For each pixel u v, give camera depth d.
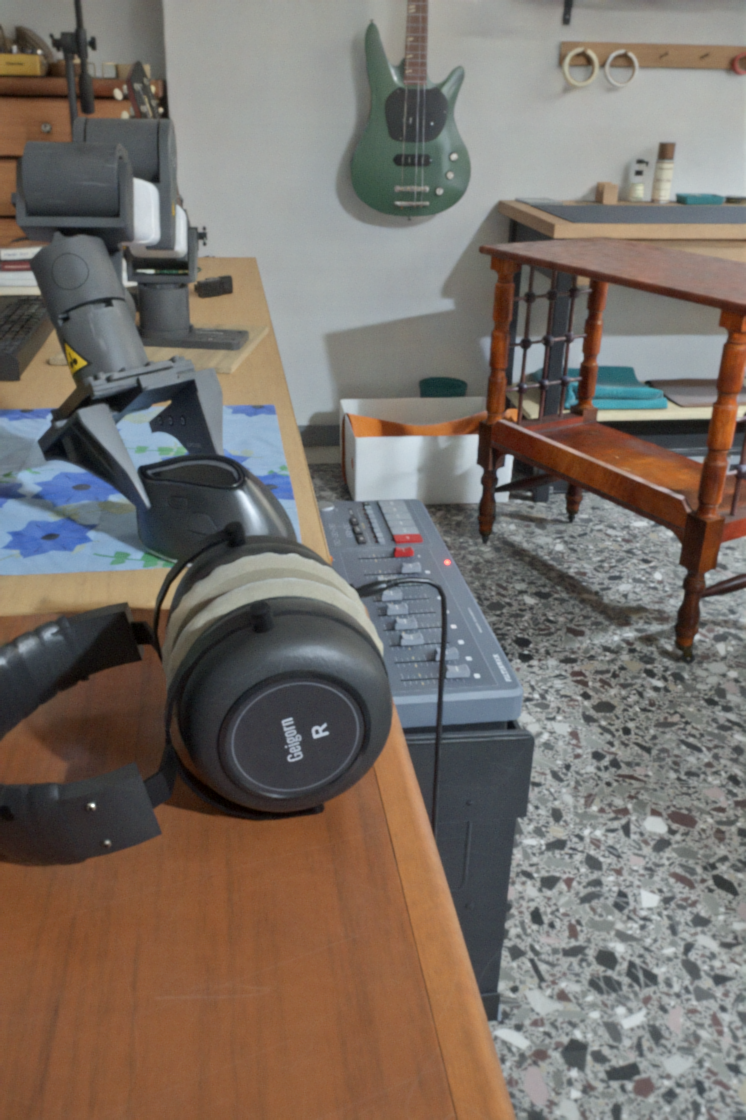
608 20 2.848
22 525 0.770
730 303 1.743
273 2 2.723
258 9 2.726
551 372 2.697
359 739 0.447
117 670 0.587
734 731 1.858
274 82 2.805
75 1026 0.367
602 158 3.003
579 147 2.981
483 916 1.117
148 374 0.728
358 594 0.536
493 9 2.799
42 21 2.898
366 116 2.871
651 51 2.879
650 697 1.956
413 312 3.122
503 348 2.344
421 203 2.867
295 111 2.842
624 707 1.923
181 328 1.254
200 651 0.426
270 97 2.819
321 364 3.153
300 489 0.851
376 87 2.753
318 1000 0.379
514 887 1.486
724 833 1.603
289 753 0.441
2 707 0.512
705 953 1.380
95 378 0.714
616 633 2.182
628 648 2.125
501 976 1.338
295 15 2.743
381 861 0.448
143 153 0.960
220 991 0.382
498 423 2.386
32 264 0.745
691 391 3.130
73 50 2.292
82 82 2.330
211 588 0.476
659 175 2.953
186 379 0.735
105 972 0.389
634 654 2.103
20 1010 0.373
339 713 0.439
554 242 2.347
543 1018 1.279
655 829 1.609
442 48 2.823
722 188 3.085
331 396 3.200
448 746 0.999
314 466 3.085
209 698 0.425
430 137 2.811
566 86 2.906
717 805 1.665
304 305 3.071
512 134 2.942
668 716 1.898
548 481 2.590
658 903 1.463
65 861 0.421
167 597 0.670
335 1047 0.361
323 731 0.441
